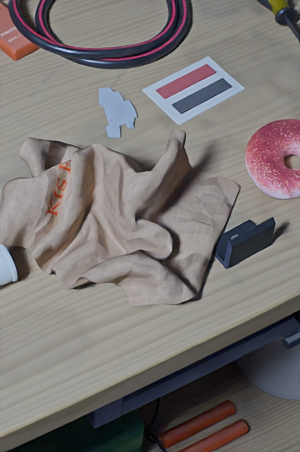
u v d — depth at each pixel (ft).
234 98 3.294
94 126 3.185
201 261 2.813
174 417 5.071
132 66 3.339
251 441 5.002
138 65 3.345
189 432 4.948
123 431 4.514
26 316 2.739
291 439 5.016
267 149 3.051
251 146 3.073
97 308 2.767
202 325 2.749
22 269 2.835
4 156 3.091
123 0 3.580
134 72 3.347
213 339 2.749
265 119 3.242
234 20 3.542
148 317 2.757
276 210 3.011
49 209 2.801
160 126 3.199
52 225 2.836
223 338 2.782
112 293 2.800
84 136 3.157
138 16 3.528
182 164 2.941
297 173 3.012
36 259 2.786
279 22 3.488
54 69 3.339
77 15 3.517
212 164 3.111
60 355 2.669
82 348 2.686
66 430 4.502
